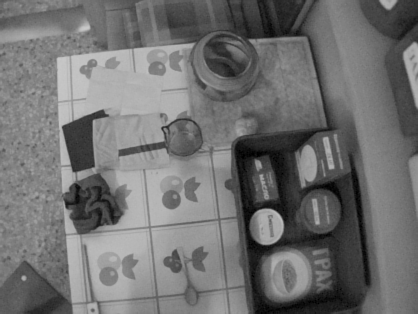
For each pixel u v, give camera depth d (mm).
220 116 1120
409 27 537
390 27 554
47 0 2053
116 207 1043
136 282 1031
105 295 1023
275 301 975
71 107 1132
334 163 891
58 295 1725
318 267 985
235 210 1070
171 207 1072
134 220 1065
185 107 1131
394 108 551
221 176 1089
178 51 1167
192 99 1131
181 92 1140
